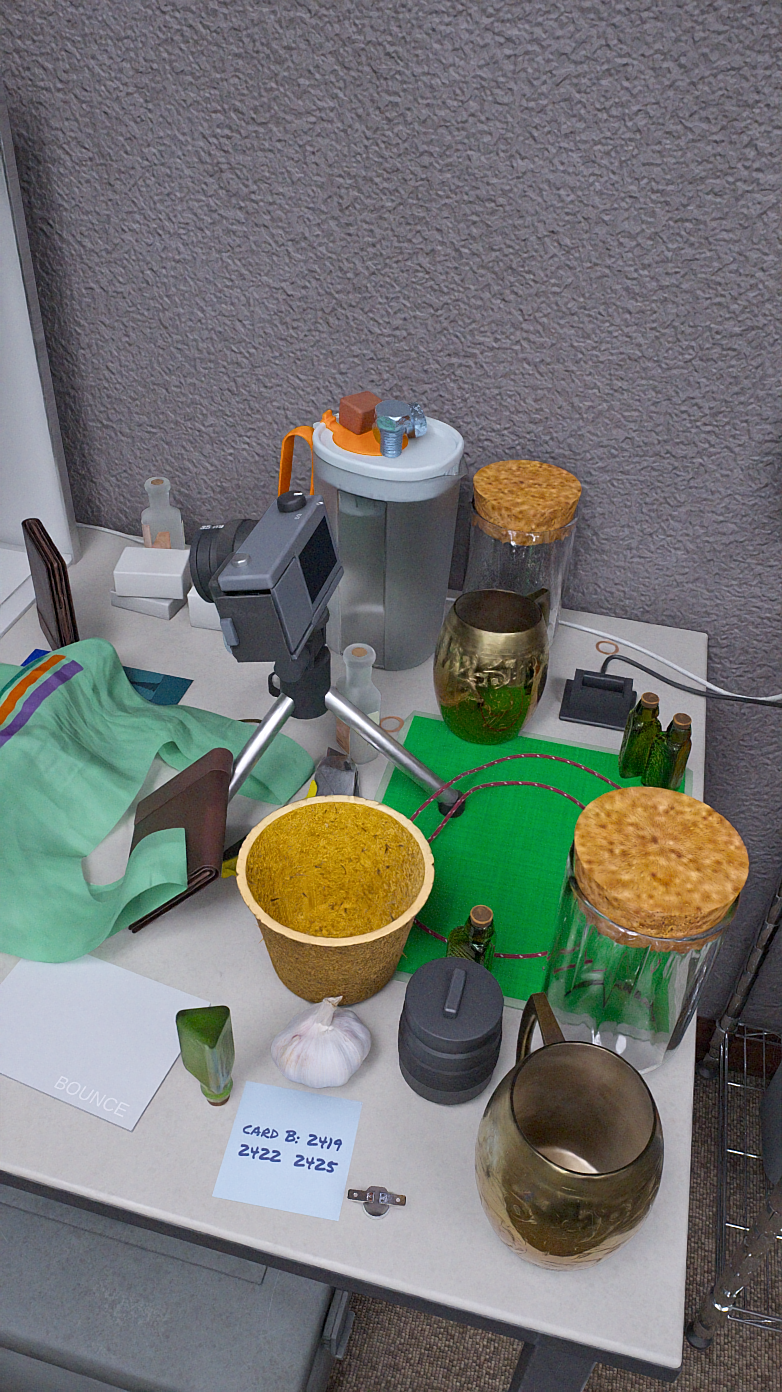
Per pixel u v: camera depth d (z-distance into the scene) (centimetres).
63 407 110.2
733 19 74.4
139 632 103.3
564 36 77.9
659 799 61.3
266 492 110.1
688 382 91.5
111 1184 60.0
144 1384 92.0
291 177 89.7
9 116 92.6
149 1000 69.7
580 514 102.1
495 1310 55.3
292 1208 59.3
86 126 91.4
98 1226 100.9
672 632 106.2
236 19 83.0
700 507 98.4
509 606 91.5
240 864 67.0
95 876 78.4
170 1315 95.1
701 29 75.3
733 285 85.6
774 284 84.7
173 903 72.8
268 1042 67.8
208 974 71.8
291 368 100.7
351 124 85.8
